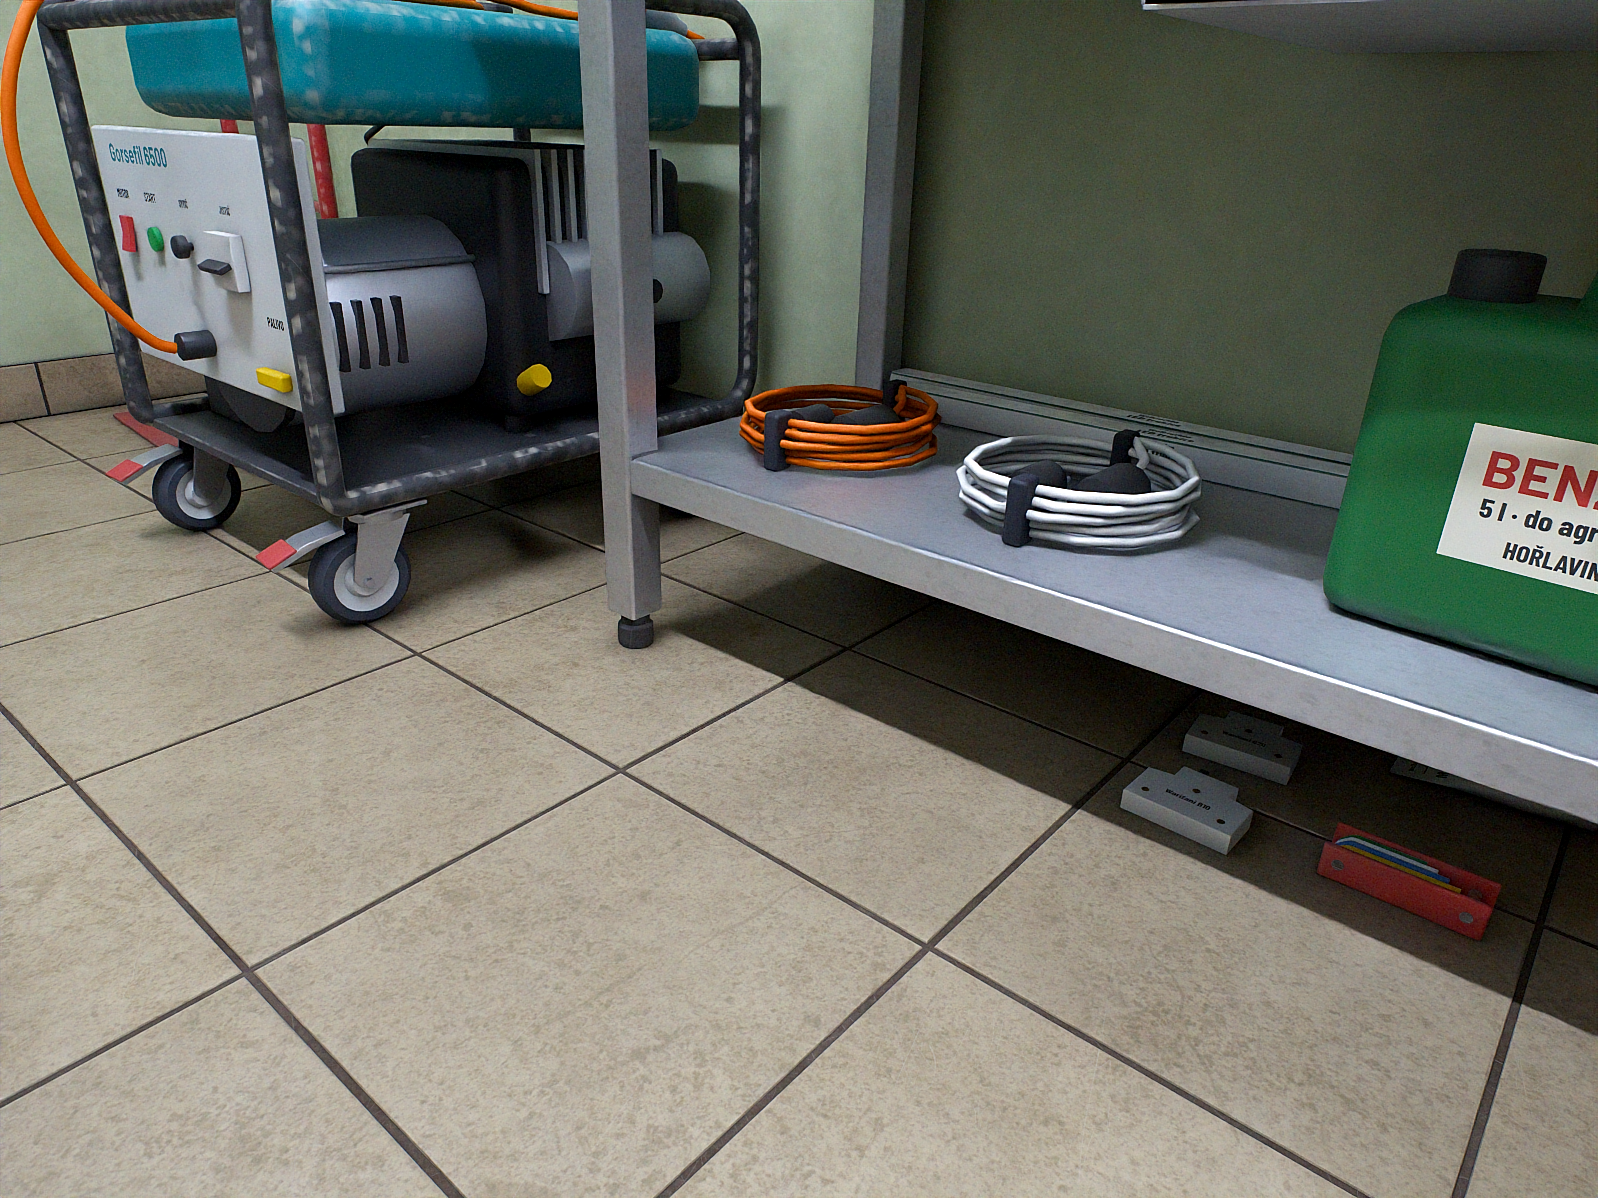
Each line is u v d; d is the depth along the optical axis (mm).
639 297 919
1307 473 891
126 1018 613
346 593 1061
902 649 1071
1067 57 1049
